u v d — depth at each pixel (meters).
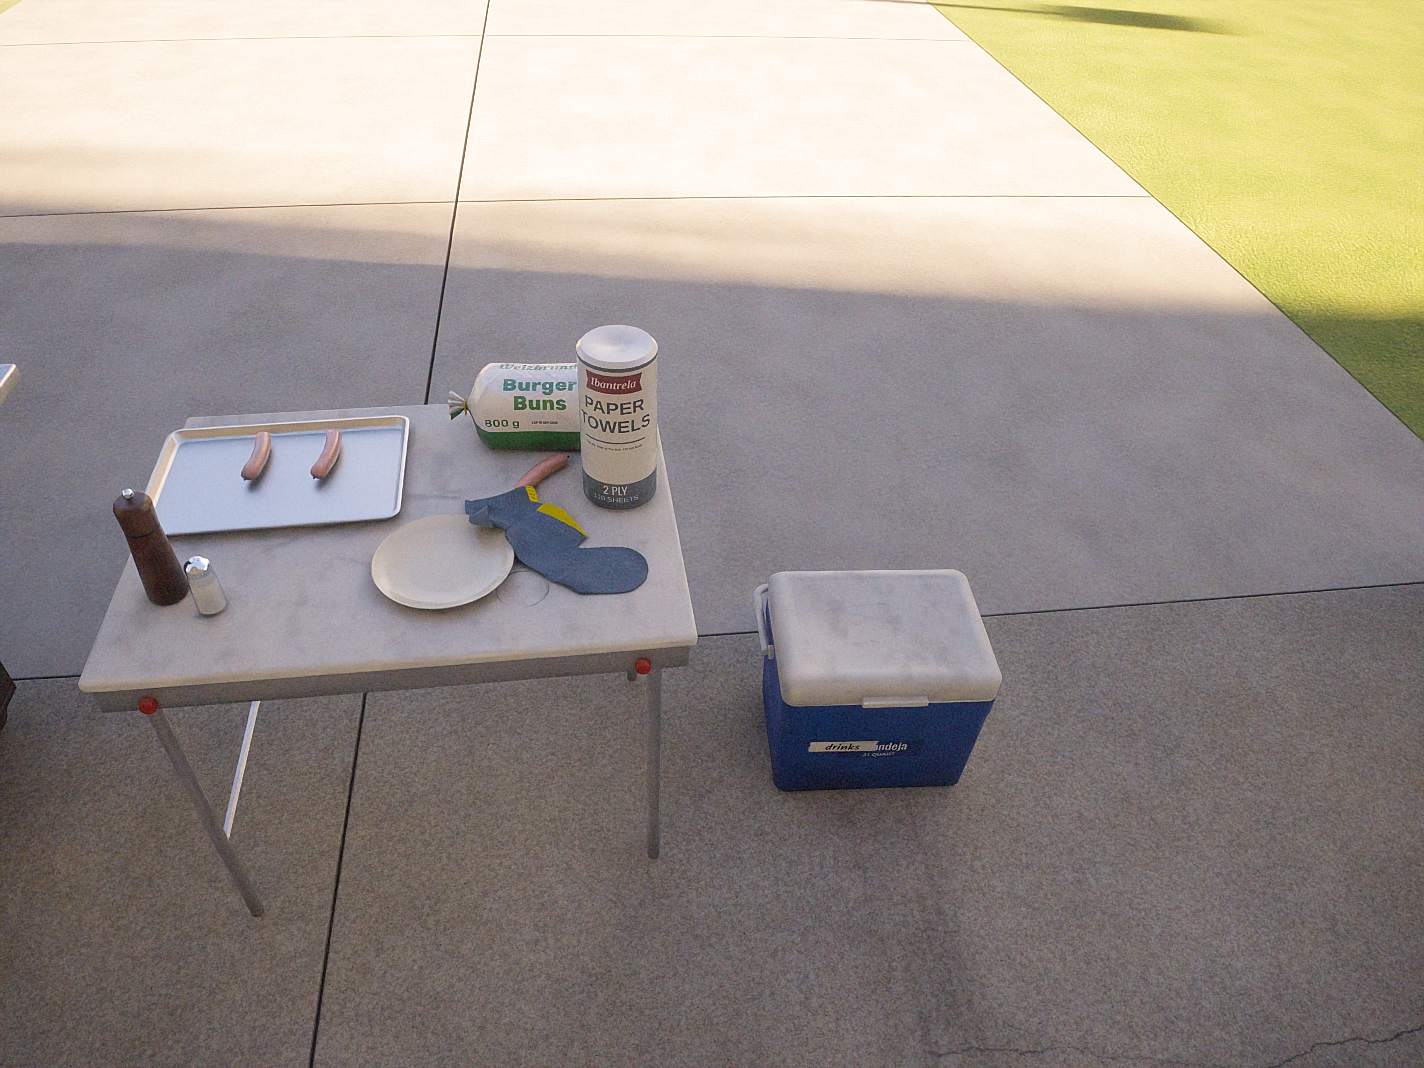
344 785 1.946
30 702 2.053
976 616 1.897
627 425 1.443
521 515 1.523
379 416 1.682
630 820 1.919
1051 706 2.179
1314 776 2.061
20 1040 1.545
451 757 2.008
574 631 1.357
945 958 1.736
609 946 1.727
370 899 1.769
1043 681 2.232
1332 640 2.368
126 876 1.773
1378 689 2.253
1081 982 1.710
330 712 2.078
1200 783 2.038
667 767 2.016
